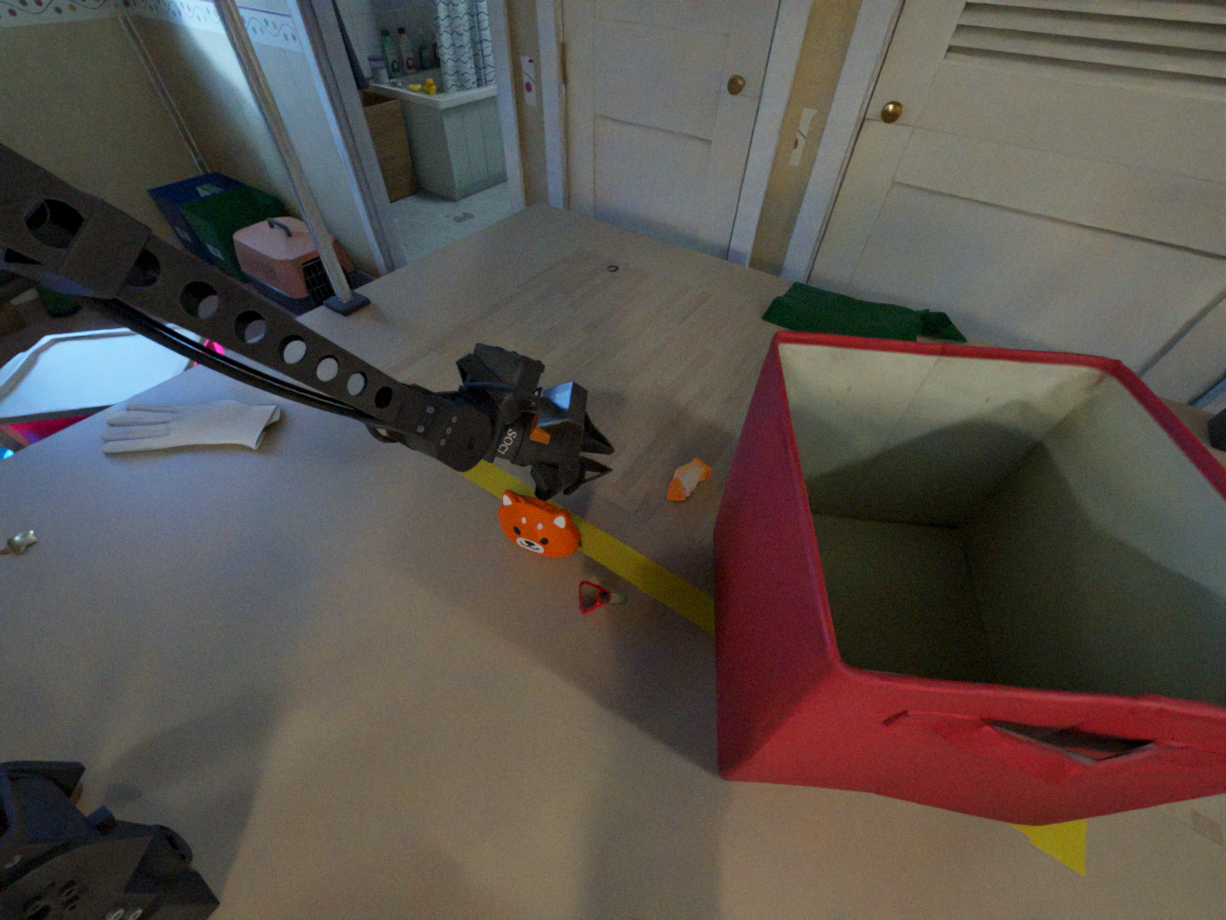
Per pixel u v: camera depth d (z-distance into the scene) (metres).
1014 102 0.810
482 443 0.484
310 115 1.899
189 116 2.453
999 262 0.953
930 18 0.808
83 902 0.282
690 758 0.450
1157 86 0.721
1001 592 0.475
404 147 3.007
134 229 0.209
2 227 0.179
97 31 2.105
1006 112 0.822
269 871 0.392
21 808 0.255
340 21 2.611
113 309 0.240
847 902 0.386
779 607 0.309
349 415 0.389
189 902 0.350
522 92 1.315
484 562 0.579
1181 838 0.418
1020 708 0.232
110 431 0.695
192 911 0.355
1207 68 0.687
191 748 0.447
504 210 3.070
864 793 0.434
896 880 0.396
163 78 2.323
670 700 0.482
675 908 0.382
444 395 0.502
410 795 0.427
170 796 0.423
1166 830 0.421
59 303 2.178
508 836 0.409
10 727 0.455
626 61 1.119
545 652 0.511
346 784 0.431
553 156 1.363
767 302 0.978
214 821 0.412
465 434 0.453
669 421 0.744
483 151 3.115
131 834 0.297
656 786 0.435
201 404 0.734
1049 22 0.745
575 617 0.537
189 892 0.360
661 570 0.577
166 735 0.454
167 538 0.592
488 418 0.477
